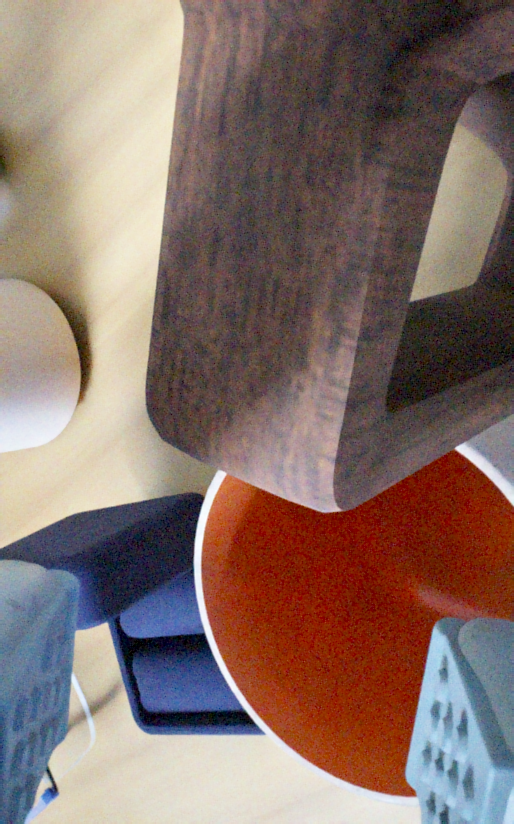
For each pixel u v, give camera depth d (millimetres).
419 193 79
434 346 113
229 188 81
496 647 85
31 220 328
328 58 73
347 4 71
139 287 307
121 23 295
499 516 254
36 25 313
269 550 231
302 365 81
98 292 317
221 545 213
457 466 258
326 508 87
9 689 73
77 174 314
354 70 72
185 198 84
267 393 84
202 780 327
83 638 347
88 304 320
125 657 308
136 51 293
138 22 291
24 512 353
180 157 83
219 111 80
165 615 295
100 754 352
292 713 212
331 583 250
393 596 265
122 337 315
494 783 73
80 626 234
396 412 92
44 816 375
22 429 310
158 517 257
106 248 312
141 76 294
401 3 69
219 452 89
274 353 82
